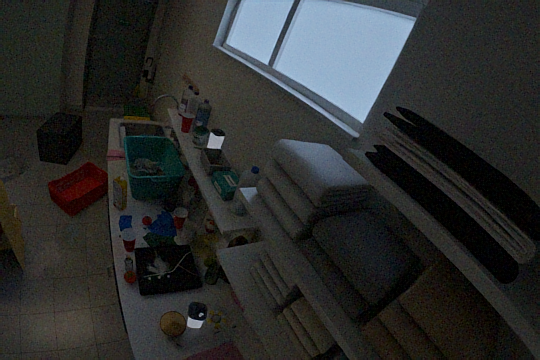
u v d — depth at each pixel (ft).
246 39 4.534
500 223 0.747
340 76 2.815
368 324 1.299
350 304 1.399
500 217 0.747
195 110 4.830
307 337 1.878
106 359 3.805
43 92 8.263
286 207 1.944
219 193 3.487
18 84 7.169
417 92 1.811
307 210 1.710
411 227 1.903
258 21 4.193
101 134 10.256
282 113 3.223
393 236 1.797
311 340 1.857
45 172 6.878
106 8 9.139
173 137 6.881
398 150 1.136
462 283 1.244
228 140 4.444
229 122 4.411
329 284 1.538
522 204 0.666
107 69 11.238
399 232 1.992
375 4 2.231
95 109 11.826
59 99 8.996
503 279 0.717
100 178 8.073
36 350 2.990
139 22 10.639
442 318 0.957
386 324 1.202
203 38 5.636
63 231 5.678
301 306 1.968
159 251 3.578
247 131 3.920
